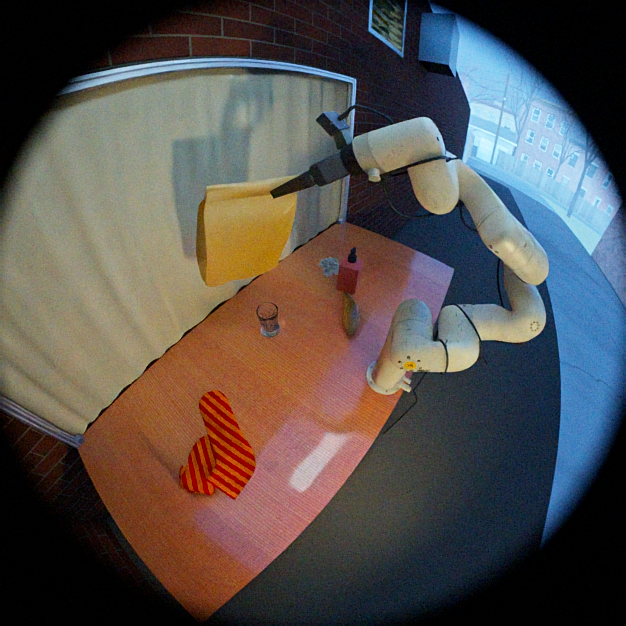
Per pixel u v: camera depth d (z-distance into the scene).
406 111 1.502
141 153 0.406
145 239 0.558
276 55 0.501
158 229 0.576
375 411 0.672
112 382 0.620
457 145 5.000
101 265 0.461
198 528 0.406
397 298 0.990
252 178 0.761
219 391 0.702
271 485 0.523
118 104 0.271
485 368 1.553
